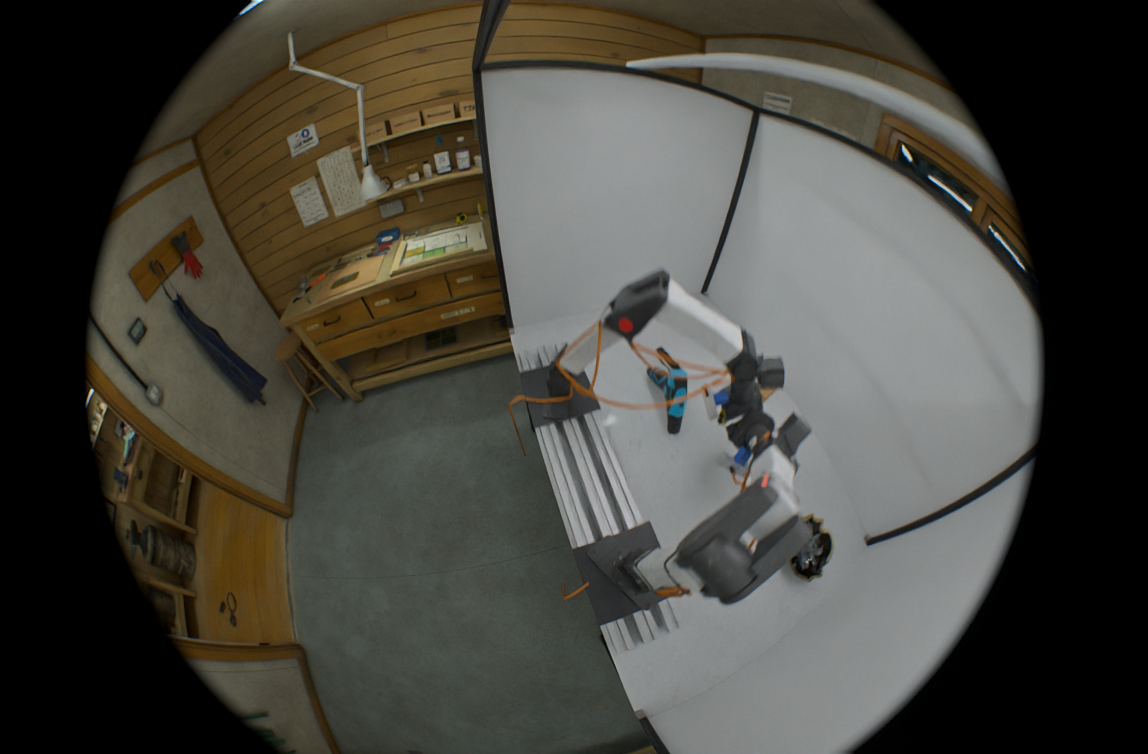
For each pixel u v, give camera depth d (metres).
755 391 0.587
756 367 0.469
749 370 0.474
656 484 0.688
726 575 0.199
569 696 0.731
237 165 0.606
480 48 0.222
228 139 0.440
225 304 0.892
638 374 0.917
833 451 0.659
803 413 0.790
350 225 1.344
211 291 0.755
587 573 0.515
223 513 0.970
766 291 0.860
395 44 0.627
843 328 0.578
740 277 0.970
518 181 0.650
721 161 0.715
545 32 0.820
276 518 1.116
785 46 0.488
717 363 0.948
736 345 0.456
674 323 0.480
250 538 0.950
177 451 0.410
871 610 0.204
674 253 1.000
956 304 0.196
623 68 0.436
